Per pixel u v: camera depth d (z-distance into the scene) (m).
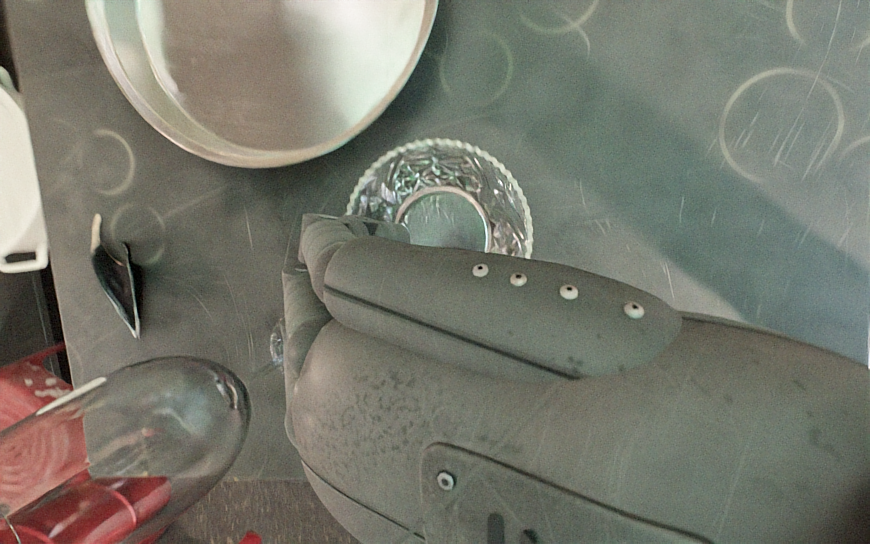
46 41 0.345
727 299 0.295
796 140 0.278
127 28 0.318
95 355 0.373
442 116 0.308
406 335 0.062
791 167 0.280
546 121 0.298
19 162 0.715
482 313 0.056
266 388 0.353
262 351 0.350
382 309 0.063
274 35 0.315
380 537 0.071
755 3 0.272
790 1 0.269
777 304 0.291
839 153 0.275
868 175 0.275
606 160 0.296
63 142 0.353
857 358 0.288
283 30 0.313
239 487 1.229
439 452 0.055
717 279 0.295
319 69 0.313
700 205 0.291
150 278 0.357
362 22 0.305
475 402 0.055
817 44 0.270
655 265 0.299
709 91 0.282
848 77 0.270
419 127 0.311
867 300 0.283
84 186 0.355
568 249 0.306
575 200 0.302
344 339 0.071
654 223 0.296
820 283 0.286
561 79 0.294
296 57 0.314
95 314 0.368
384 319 0.063
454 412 0.056
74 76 0.345
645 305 0.052
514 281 0.056
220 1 0.317
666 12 0.280
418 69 0.306
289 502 1.212
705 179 0.288
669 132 0.288
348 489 0.070
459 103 0.305
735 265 0.292
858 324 0.285
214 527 1.257
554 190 0.303
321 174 0.325
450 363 0.060
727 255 0.292
